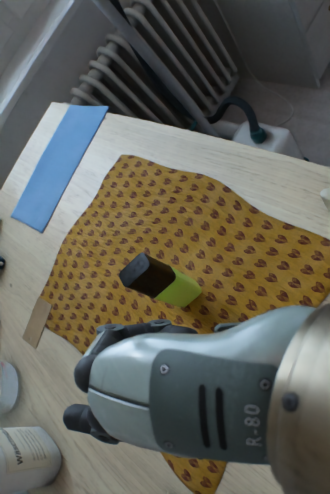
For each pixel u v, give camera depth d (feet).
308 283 1.318
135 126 2.104
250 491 1.197
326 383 0.224
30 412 1.866
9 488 1.433
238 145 1.673
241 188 1.595
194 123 3.738
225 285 1.490
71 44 3.349
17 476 1.444
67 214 2.185
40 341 1.981
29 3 3.219
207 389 0.332
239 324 0.368
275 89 4.817
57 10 3.208
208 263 1.568
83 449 1.617
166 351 0.370
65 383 1.794
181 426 0.346
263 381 0.309
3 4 3.124
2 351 2.140
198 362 0.346
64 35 3.261
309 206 1.405
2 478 1.384
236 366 0.324
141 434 0.380
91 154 2.244
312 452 0.218
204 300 1.524
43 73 3.284
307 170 1.453
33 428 1.732
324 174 1.409
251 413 0.313
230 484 1.240
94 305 1.842
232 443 0.330
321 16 3.745
